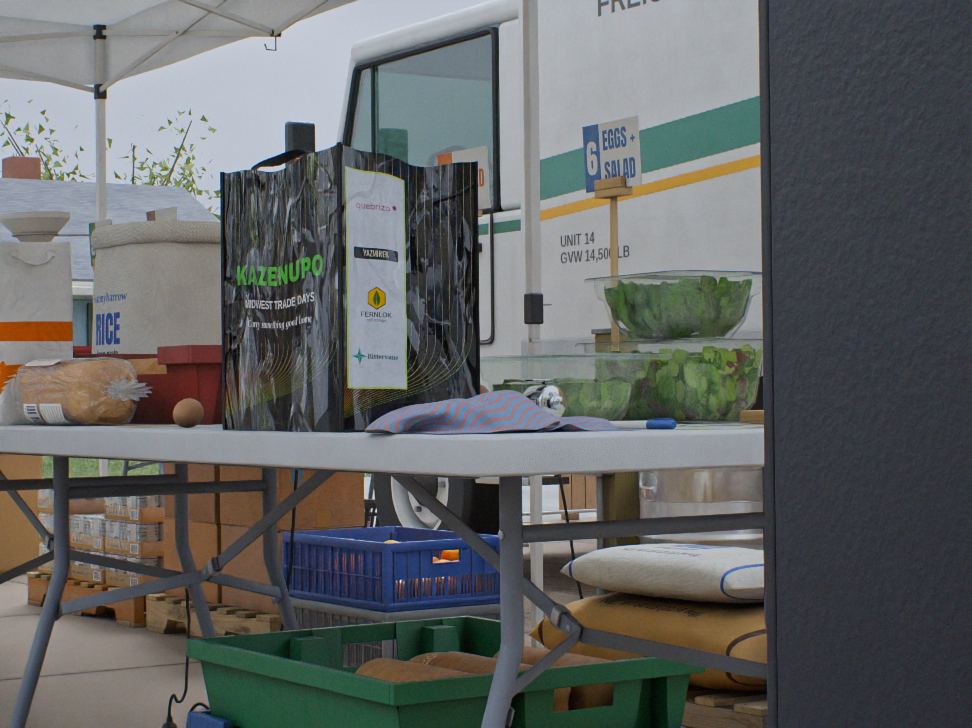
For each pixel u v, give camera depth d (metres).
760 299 6.557
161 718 4.953
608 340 5.703
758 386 7.709
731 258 6.676
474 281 2.599
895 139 0.238
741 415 2.765
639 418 2.934
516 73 8.109
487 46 8.739
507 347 8.130
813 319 0.249
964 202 0.229
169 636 6.643
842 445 0.245
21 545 9.050
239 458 2.680
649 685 3.085
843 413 0.245
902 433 0.237
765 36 0.257
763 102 0.257
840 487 0.245
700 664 2.699
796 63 0.252
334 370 2.502
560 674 2.921
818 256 0.249
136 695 5.339
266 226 2.653
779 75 0.255
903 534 0.237
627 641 2.689
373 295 2.515
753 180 6.584
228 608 6.344
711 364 2.822
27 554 9.058
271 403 2.640
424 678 2.998
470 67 9.297
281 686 3.080
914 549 0.235
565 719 2.953
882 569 0.240
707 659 2.696
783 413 0.254
